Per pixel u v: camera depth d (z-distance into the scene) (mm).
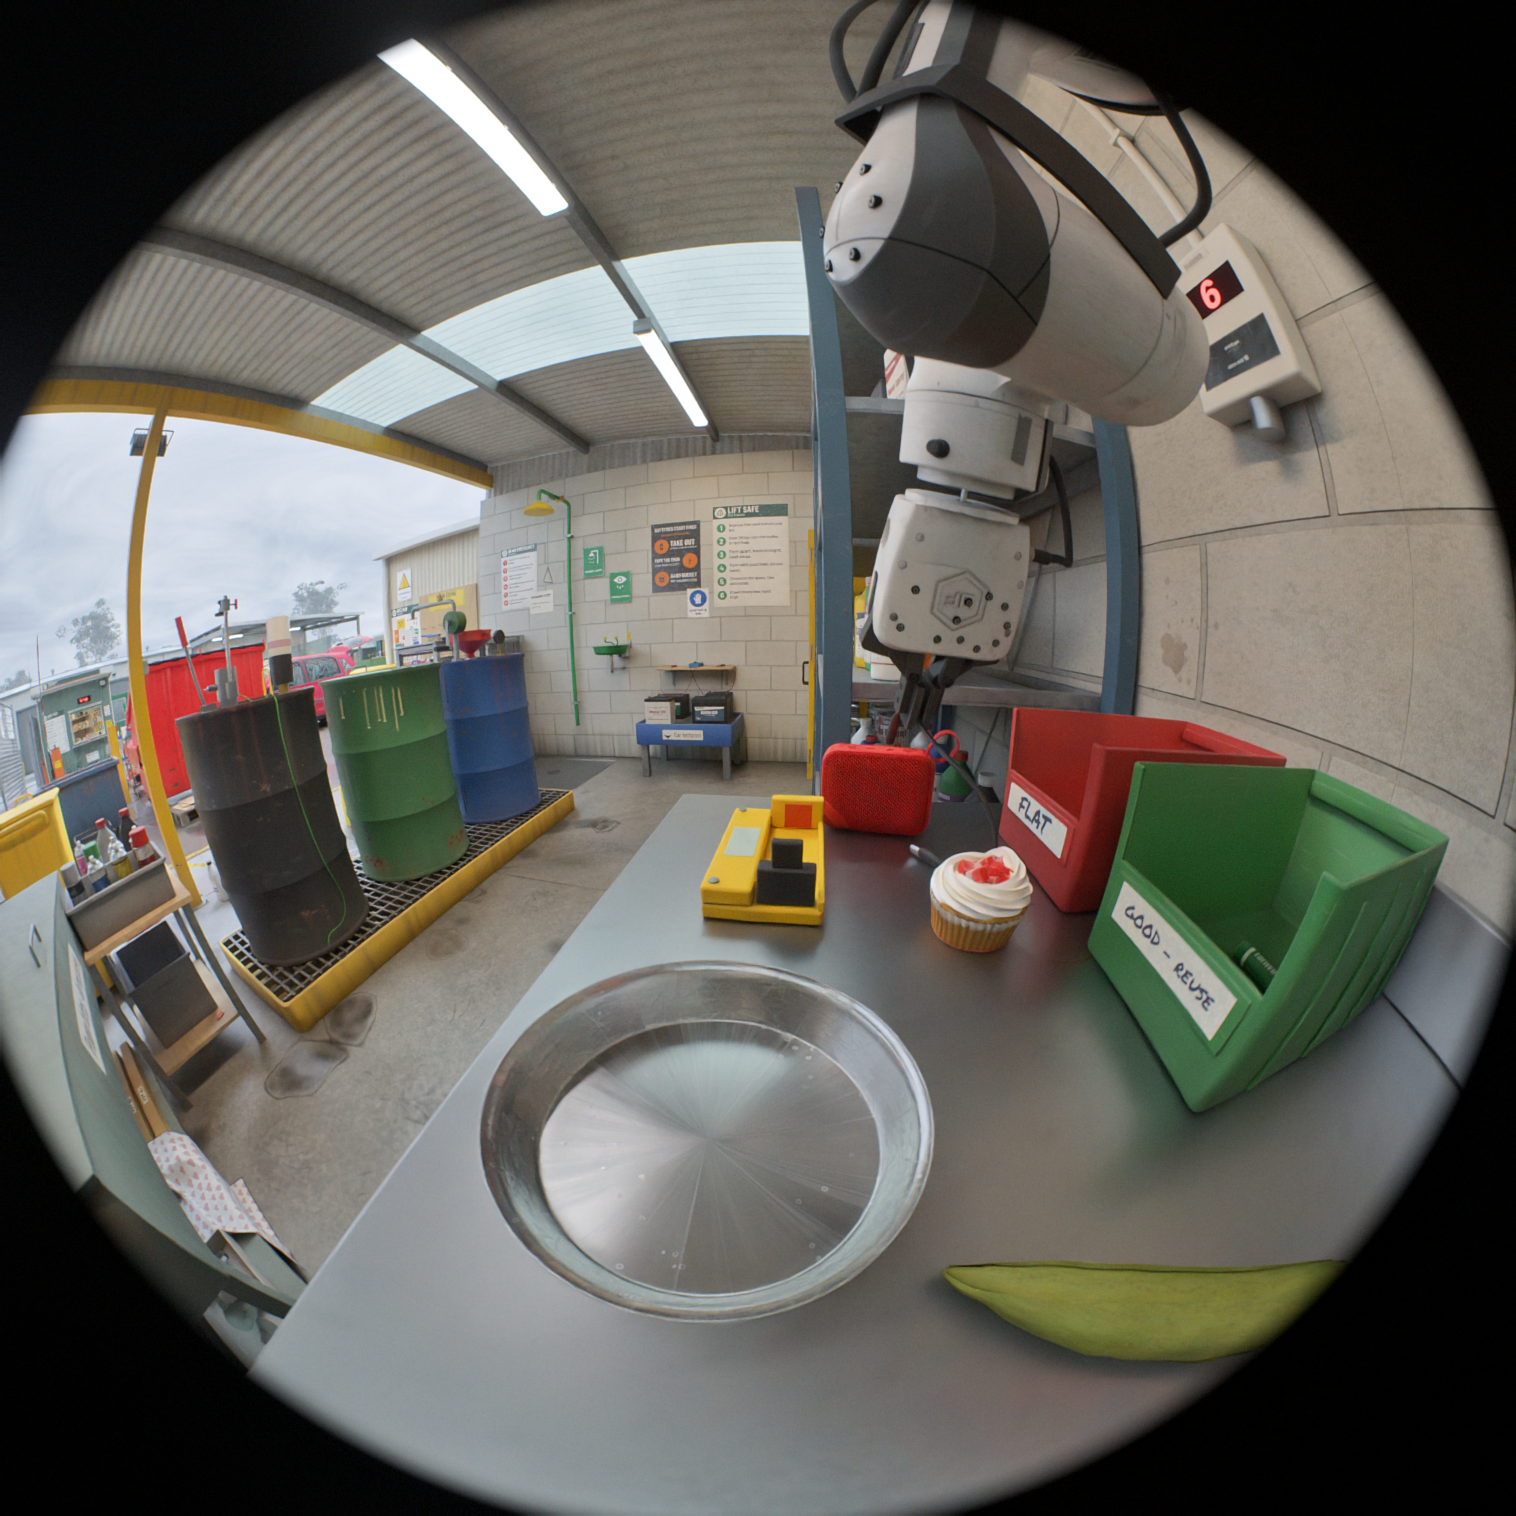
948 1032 179
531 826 2247
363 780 1397
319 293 562
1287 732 206
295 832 955
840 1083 148
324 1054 749
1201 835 186
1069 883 250
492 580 3680
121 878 351
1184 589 342
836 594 504
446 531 3942
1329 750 153
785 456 3028
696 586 3429
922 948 245
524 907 1667
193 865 1435
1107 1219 62
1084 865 241
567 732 3967
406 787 1506
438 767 1658
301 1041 753
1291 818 164
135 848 418
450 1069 856
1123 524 403
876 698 567
